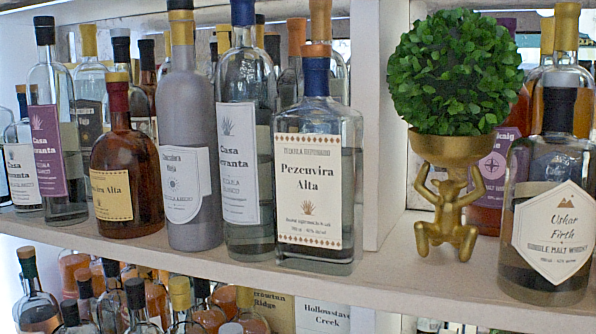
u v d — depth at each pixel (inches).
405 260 21.20
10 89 34.11
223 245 23.63
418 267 20.40
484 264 20.39
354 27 20.32
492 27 17.81
